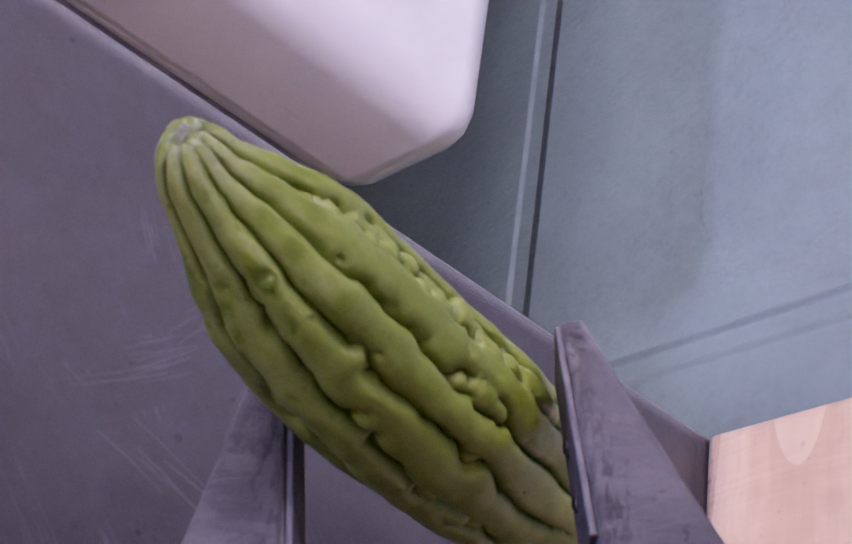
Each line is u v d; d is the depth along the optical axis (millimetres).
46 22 359
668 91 627
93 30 368
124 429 342
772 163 570
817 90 571
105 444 338
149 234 363
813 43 584
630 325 582
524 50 707
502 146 686
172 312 361
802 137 566
